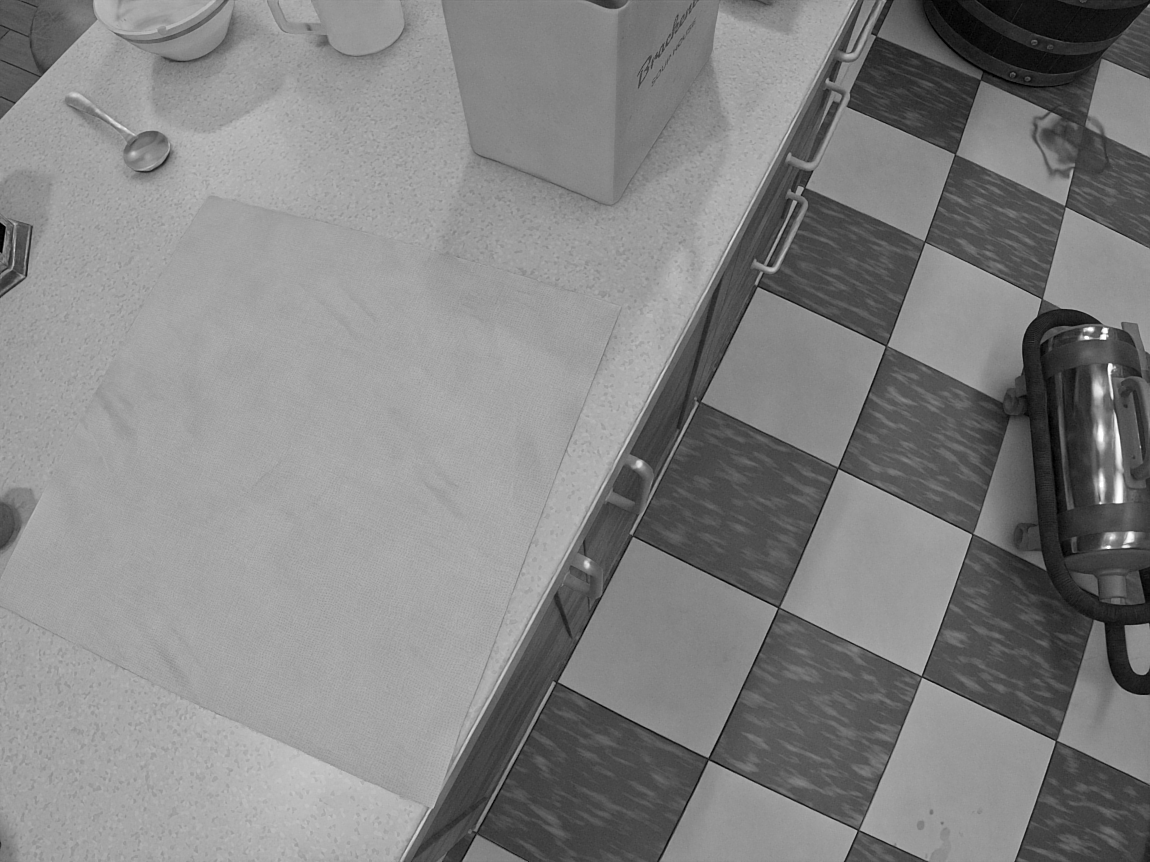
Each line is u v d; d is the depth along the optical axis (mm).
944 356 1557
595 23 424
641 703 1337
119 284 577
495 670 476
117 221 599
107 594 491
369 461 522
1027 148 1753
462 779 776
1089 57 1723
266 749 459
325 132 623
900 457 1484
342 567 497
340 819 445
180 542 504
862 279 1621
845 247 1648
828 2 673
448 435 528
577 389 538
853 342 1570
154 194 607
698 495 1464
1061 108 1801
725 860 1242
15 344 561
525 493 513
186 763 455
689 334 584
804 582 1405
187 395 541
